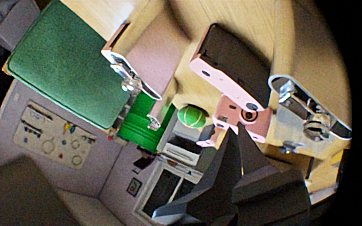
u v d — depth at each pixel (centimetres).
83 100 50.2
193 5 17.1
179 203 8.2
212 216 8.4
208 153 181.1
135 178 341.2
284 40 8.1
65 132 293.5
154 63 20.1
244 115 29.6
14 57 31.9
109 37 33.2
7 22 90.2
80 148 321.5
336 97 6.9
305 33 8.1
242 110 29.4
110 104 58.0
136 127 215.8
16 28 105.2
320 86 7.3
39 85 39.6
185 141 217.5
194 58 17.8
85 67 46.9
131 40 16.2
